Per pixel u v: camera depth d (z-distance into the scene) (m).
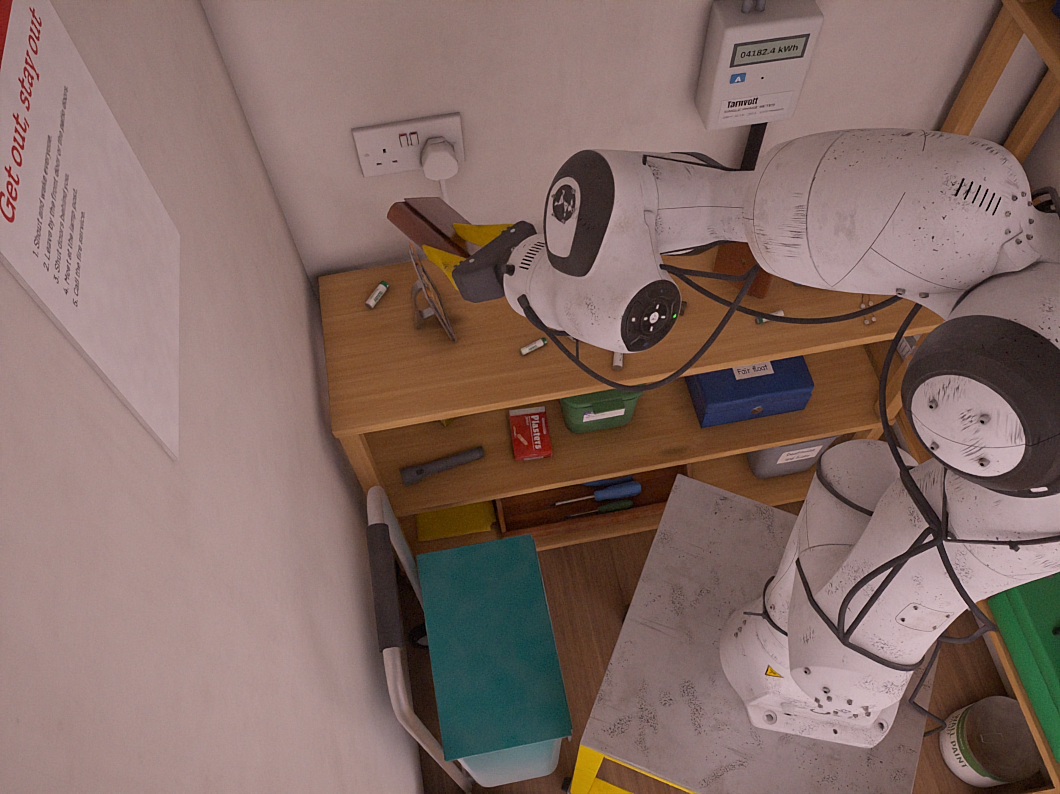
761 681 1.000
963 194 0.501
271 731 0.745
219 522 0.707
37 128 0.483
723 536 1.171
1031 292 0.495
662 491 1.889
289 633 0.871
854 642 0.714
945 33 1.217
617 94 1.204
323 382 1.378
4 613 0.373
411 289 1.374
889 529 0.676
